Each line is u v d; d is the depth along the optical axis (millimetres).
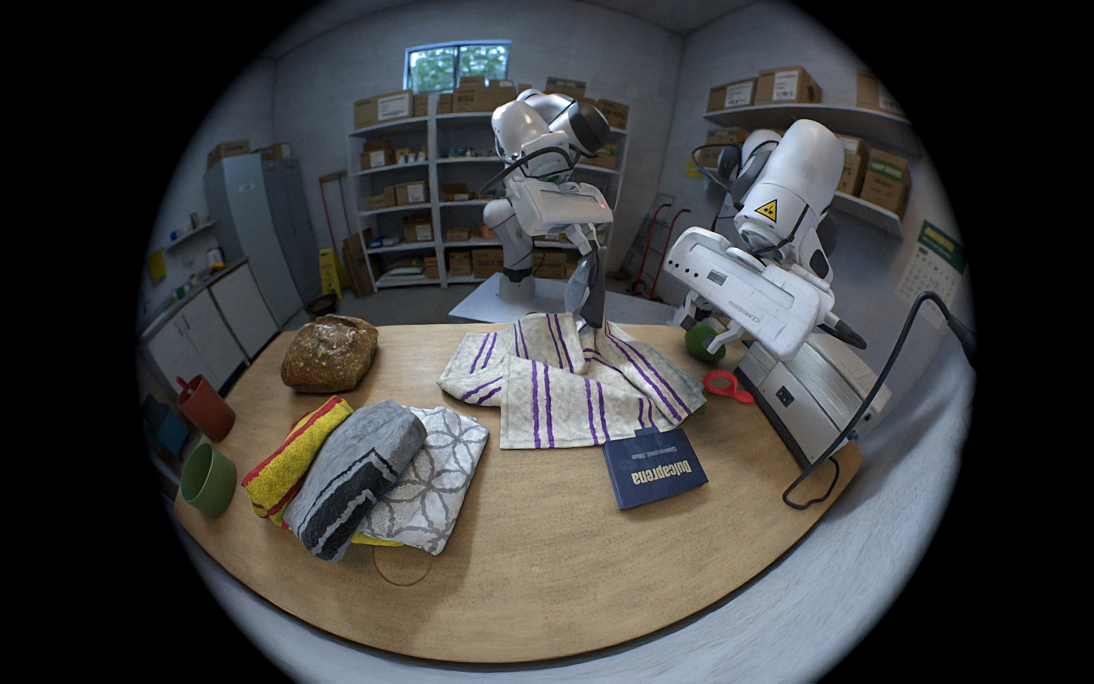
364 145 1334
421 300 2163
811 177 114
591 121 285
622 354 367
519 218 275
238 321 964
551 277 2560
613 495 220
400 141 1604
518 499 209
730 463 249
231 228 751
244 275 973
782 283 159
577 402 296
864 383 161
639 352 359
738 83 710
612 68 1385
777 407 290
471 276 2463
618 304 993
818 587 57
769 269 170
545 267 2471
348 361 261
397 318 1880
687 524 191
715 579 140
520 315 837
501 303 894
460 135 1724
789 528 165
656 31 1019
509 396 287
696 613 133
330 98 982
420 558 146
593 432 278
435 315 1967
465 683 62
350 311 1908
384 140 1386
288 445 132
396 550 145
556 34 1097
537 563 162
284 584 69
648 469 228
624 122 1566
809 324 136
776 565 145
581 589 145
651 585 145
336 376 246
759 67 603
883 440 232
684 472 224
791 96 451
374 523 127
